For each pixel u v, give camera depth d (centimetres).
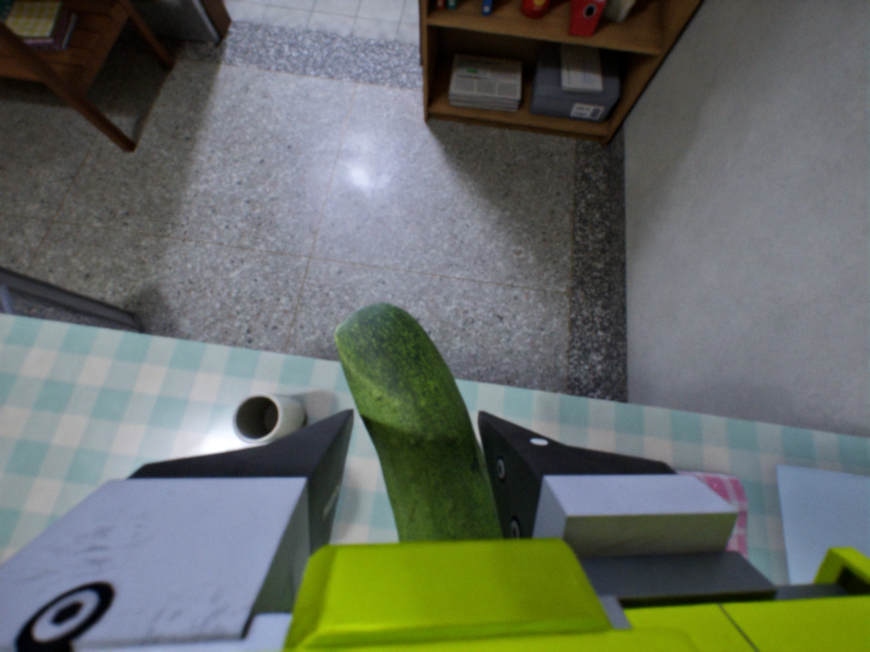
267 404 29.4
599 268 118.3
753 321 60.9
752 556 28.3
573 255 119.3
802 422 50.6
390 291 113.7
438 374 11.8
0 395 29.9
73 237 115.5
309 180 124.3
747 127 68.2
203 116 130.6
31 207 118.0
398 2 150.4
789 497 28.8
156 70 136.0
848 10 52.3
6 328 31.5
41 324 31.7
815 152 54.2
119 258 113.9
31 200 118.7
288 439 8.9
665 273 87.5
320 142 129.0
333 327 109.7
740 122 70.2
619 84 117.5
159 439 29.4
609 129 126.7
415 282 114.8
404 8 149.5
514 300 114.1
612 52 123.7
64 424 29.5
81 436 29.2
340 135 130.2
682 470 30.0
